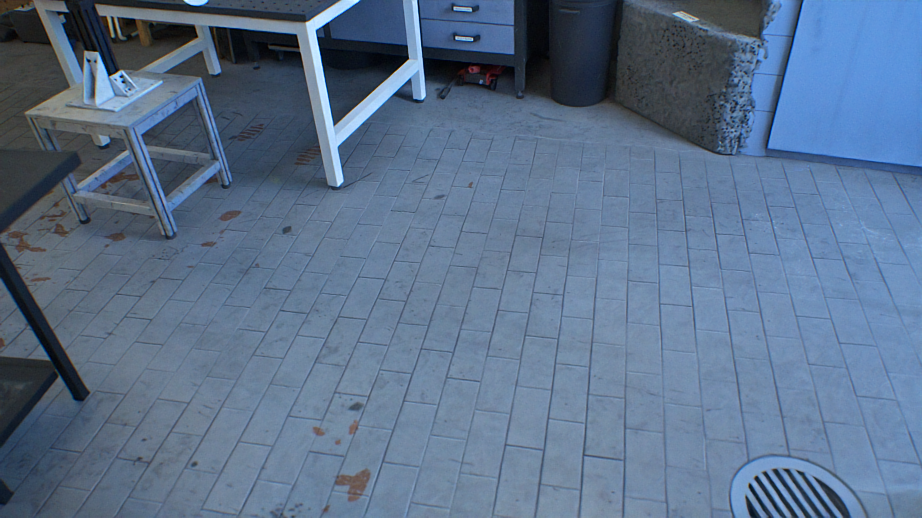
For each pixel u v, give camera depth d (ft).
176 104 8.057
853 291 7.004
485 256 7.783
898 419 5.735
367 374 6.449
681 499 5.257
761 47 8.344
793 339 6.520
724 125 9.018
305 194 9.034
